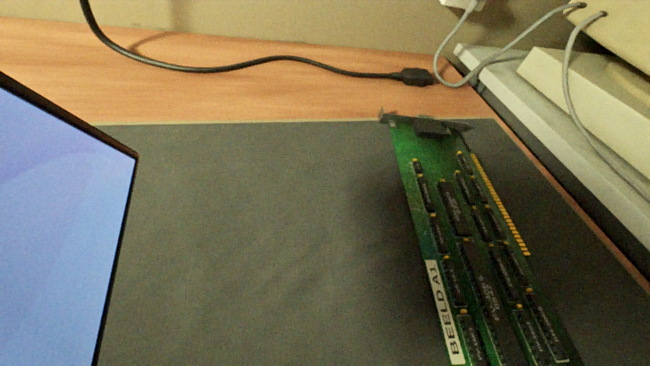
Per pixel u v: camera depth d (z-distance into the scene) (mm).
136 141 184
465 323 138
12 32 245
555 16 477
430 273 156
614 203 226
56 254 53
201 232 148
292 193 180
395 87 328
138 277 126
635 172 254
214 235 148
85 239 62
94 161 69
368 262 155
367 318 134
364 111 274
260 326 122
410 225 181
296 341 121
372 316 135
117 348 107
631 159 256
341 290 141
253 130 217
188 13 309
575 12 363
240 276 136
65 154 60
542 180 251
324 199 182
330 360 118
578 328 153
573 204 235
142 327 113
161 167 173
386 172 214
